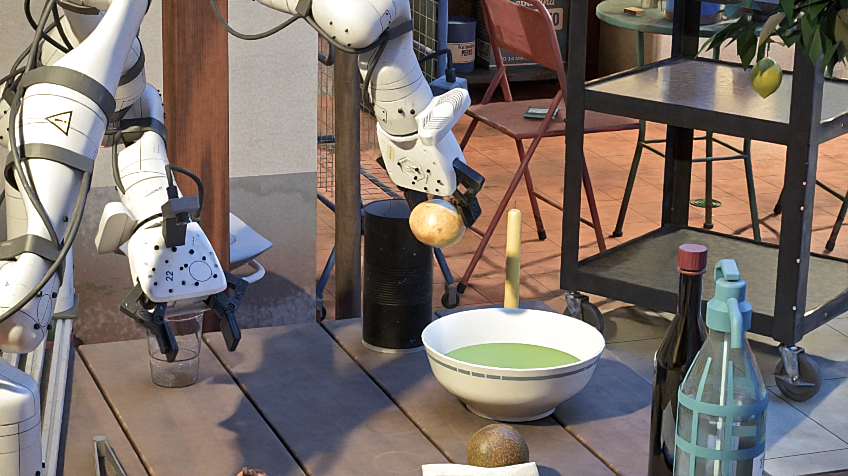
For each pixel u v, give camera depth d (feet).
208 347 9.123
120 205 7.584
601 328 16.480
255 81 15.782
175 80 11.395
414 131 7.858
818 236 19.927
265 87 15.826
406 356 9.039
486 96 18.796
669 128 17.576
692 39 17.391
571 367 8.086
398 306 9.004
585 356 8.522
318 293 16.939
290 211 16.206
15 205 9.091
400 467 7.808
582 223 20.191
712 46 11.722
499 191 21.320
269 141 15.968
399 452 7.954
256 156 15.965
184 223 7.514
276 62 15.799
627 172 22.228
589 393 8.638
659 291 15.978
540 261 18.893
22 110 6.688
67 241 6.381
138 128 7.851
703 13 18.061
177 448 7.943
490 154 22.885
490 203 20.846
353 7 7.443
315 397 8.518
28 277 6.346
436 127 7.729
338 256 12.353
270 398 8.494
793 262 15.152
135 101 7.763
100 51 6.783
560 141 23.574
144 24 15.331
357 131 12.071
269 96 15.859
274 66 15.802
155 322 7.472
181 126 11.479
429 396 8.559
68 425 8.151
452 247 19.273
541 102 18.944
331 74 26.996
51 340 15.151
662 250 17.134
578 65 15.942
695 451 6.861
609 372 8.897
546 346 8.701
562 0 25.619
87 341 15.904
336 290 12.457
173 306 7.644
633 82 16.392
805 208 15.026
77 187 6.617
